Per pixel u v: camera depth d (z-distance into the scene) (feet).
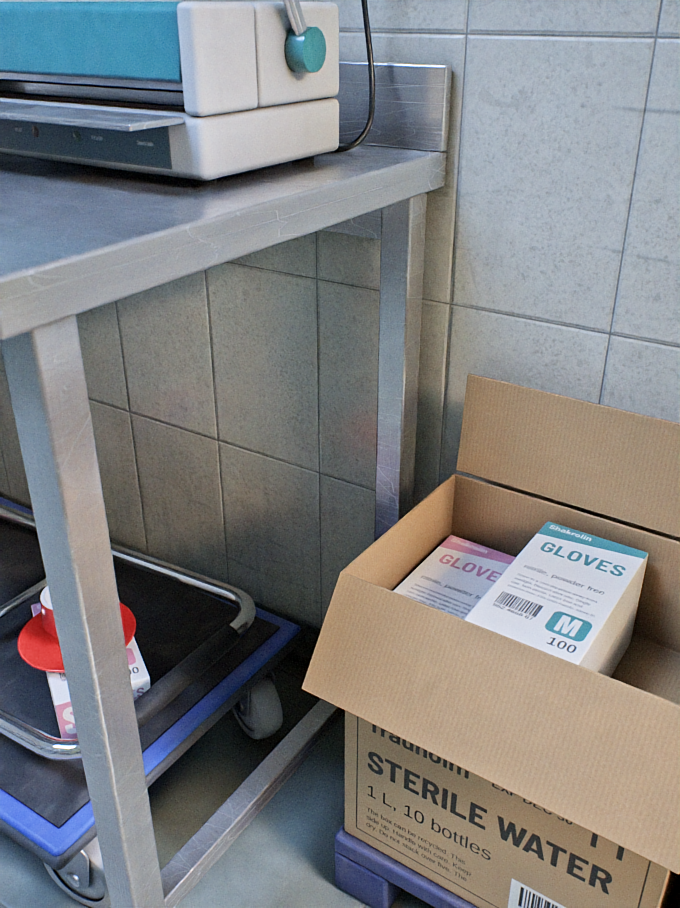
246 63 2.490
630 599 3.070
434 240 3.389
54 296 1.842
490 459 3.447
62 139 2.727
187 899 3.634
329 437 4.110
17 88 3.007
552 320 3.250
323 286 3.776
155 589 4.556
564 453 3.259
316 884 3.696
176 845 3.868
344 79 3.256
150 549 5.294
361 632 2.847
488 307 3.375
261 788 3.382
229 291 4.092
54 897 3.642
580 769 2.452
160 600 4.472
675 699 3.064
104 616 2.291
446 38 3.048
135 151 2.578
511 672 2.594
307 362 3.999
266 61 2.561
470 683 2.646
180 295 4.282
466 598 3.239
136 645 3.840
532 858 2.969
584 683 2.490
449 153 3.212
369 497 4.121
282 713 4.285
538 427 3.288
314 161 2.979
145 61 2.435
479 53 3.006
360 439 4.008
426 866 3.328
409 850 3.349
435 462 3.820
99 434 5.113
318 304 3.830
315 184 2.599
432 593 3.266
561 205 3.058
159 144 2.515
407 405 3.539
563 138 2.963
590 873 2.838
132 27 2.430
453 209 3.292
